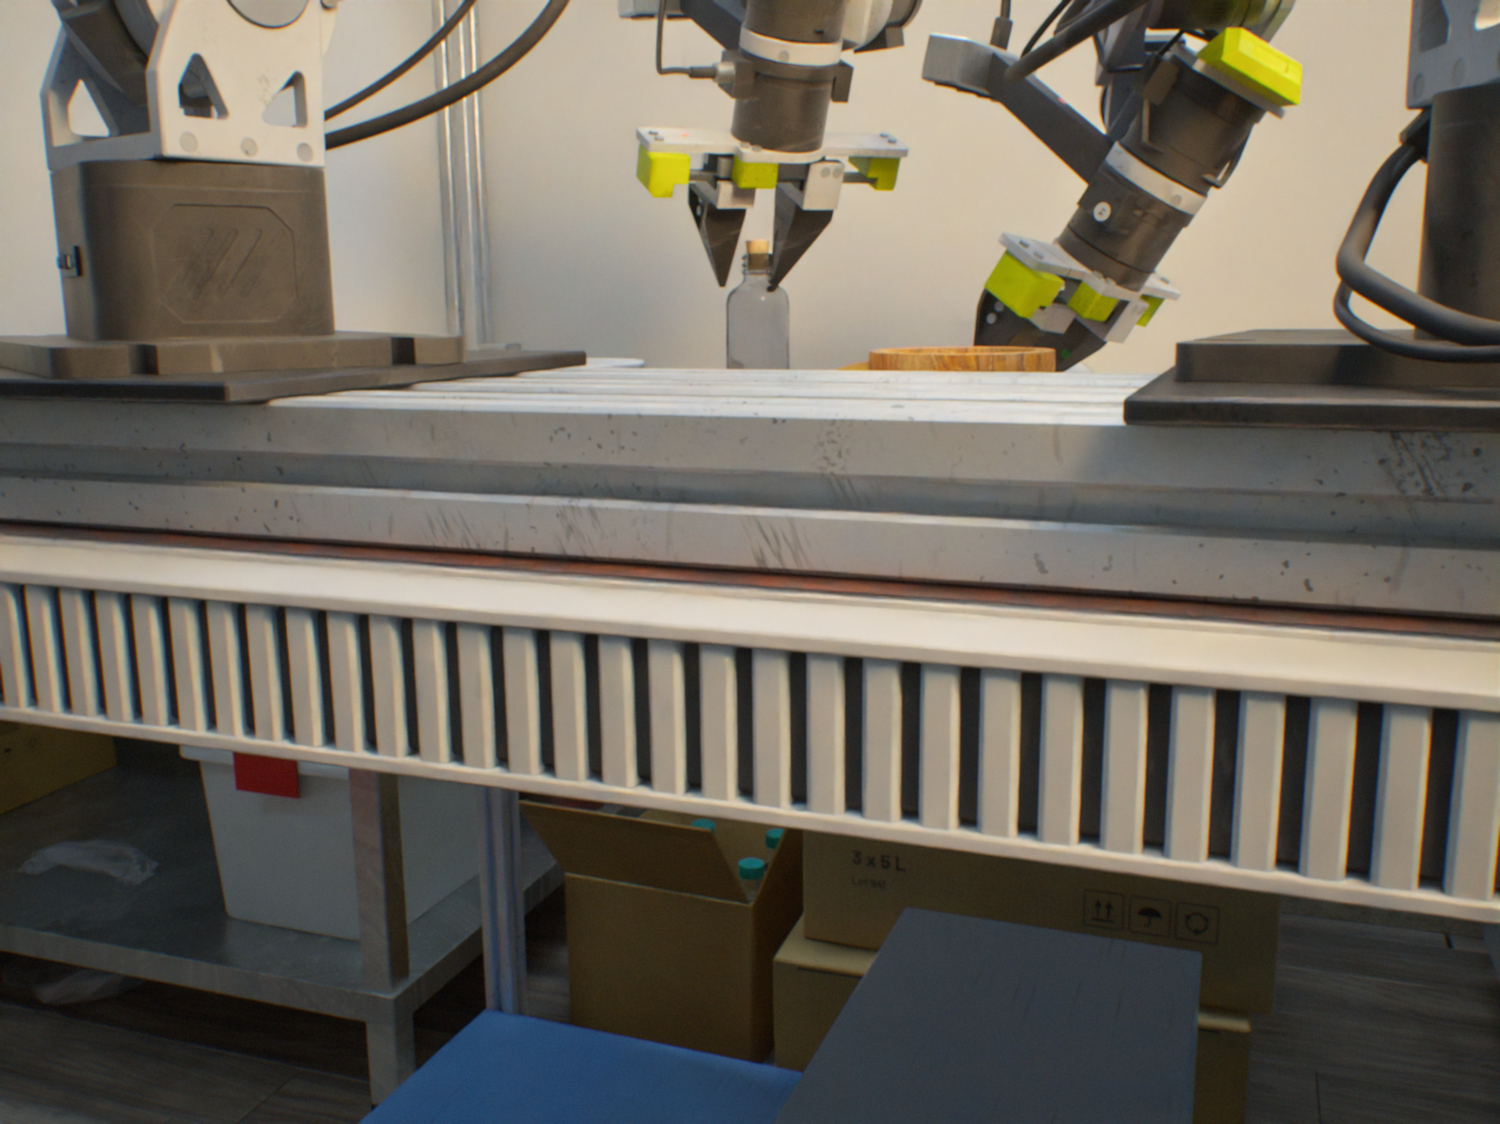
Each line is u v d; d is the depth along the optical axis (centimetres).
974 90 76.4
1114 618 29.5
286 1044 171.3
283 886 163.6
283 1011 179.3
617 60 116.4
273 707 34.7
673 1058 125.7
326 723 34.5
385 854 147.0
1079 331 78.7
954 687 28.0
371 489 37.6
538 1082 122.1
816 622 29.9
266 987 154.5
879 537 32.4
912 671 28.5
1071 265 71.8
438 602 32.3
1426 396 27.2
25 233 82.0
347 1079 163.4
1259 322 101.8
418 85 117.6
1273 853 26.3
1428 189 32.3
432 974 155.7
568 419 34.8
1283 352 31.3
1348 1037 170.2
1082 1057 77.6
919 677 28.5
